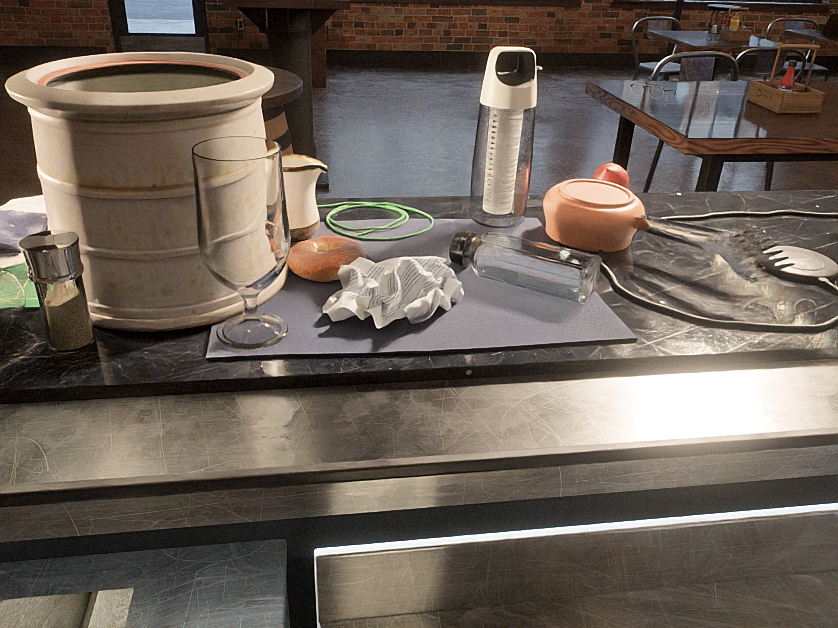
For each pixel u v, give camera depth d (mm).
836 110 2569
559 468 614
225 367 702
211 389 688
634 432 658
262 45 7817
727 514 669
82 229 714
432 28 7989
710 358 761
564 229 977
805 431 646
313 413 666
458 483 606
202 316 756
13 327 754
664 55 8517
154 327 744
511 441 640
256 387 695
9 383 666
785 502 1089
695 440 630
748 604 684
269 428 644
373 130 5584
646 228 948
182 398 679
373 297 769
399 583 638
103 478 580
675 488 1038
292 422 653
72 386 666
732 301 866
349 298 796
